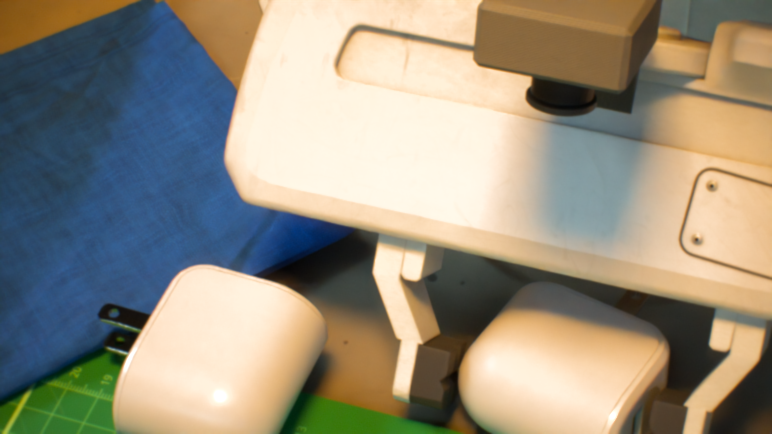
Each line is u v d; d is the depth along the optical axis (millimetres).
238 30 687
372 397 576
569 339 548
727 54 504
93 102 657
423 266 546
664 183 516
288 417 568
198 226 617
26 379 571
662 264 518
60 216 621
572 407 534
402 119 534
